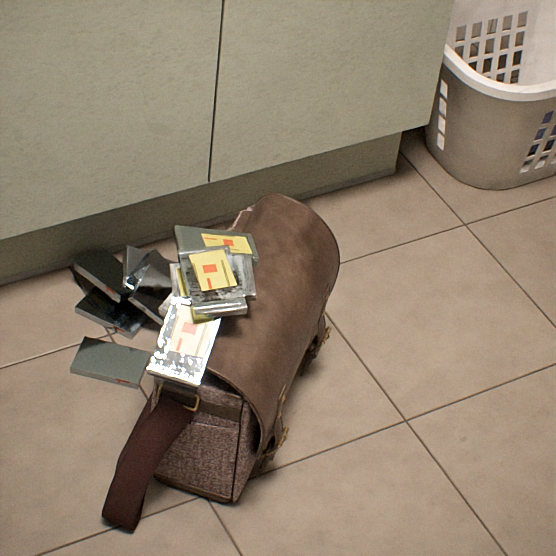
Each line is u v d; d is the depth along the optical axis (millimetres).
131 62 1817
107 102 1843
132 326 2010
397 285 2146
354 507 1825
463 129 2250
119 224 2105
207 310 1627
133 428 1884
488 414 1968
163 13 1789
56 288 2070
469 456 1908
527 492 1871
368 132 2146
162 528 1771
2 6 1657
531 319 2120
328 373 1997
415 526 1811
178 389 1665
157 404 1674
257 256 1722
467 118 2224
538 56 2498
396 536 1797
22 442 1850
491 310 2126
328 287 1872
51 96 1788
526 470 1899
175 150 1966
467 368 2031
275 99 1997
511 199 2328
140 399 1927
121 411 1907
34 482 1803
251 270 1690
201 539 1764
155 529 1768
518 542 1807
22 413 1887
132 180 1963
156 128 1919
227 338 1675
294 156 2098
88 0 1715
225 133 1993
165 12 1789
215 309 1630
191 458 1753
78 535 1749
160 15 1788
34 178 1868
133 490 1716
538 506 1854
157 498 1805
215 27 1849
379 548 1780
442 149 2346
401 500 1841
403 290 2139
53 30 1719
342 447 1899
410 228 2248
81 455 1844
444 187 2334
